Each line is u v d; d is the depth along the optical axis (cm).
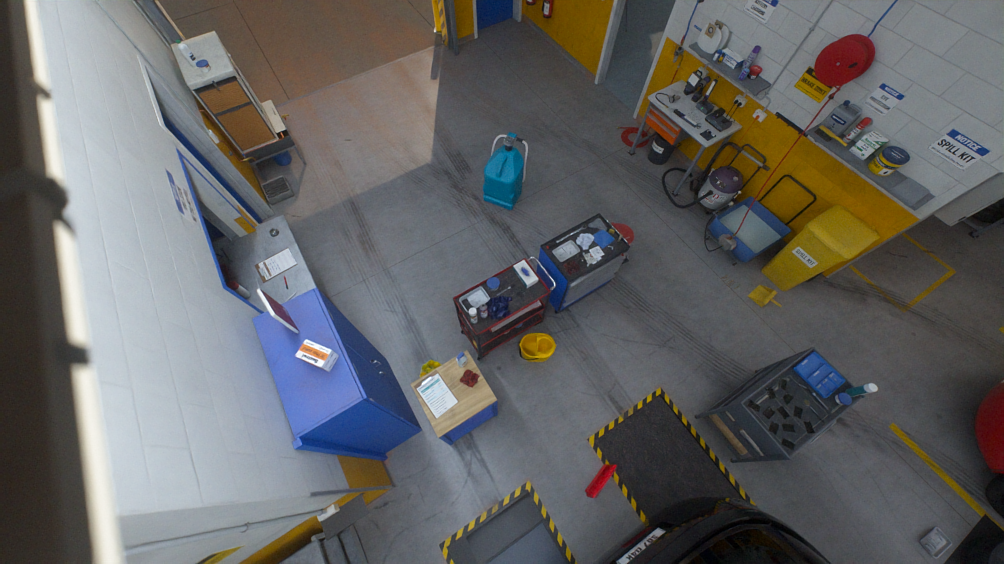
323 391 223.9
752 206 463.9
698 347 418.0
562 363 412.0
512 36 670.5
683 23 443.4
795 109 387.2
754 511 240.0
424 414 390.4
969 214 360.8
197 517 133.0
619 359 413.2
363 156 549.1
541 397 396.4
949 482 358.1
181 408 143.1
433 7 644.0
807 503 351.7
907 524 343.8
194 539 143.3
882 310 434.6
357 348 278.7
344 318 294.5
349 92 610.5
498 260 469.9
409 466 369.2
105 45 264.1
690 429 380.9
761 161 442.5
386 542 342.2
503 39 667.0
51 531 27.1
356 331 316.6
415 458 372.3
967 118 291.7
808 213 425.4
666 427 383.9
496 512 352.0
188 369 159.5
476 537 340.6
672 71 485.1
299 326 242.2
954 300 439.0
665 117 462.1
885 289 446.1
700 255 469.5
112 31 292.6
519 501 353.9
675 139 468.1
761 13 372.6
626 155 543.7
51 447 29.5
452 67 635.0
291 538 271.5
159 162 244.2
